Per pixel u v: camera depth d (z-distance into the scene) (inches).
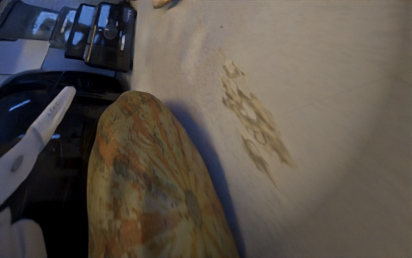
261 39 3.58
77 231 6.99
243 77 3.79
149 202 3.21
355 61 2.69
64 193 7.25
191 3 6.09
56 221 6.98
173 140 3.89
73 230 6.98
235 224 3.98
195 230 3.05
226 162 4.09
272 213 3.41
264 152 3.44
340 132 2.75
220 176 4.23
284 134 3.20
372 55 2.61
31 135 2.90
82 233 7.01
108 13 13.90
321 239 2.97
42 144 2.92
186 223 3.07
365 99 2.62
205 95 4.71
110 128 4.25
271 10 3.53
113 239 3.28
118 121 4.27
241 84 3.82
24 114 8.57
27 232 2.48
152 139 3.78
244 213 3.80
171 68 6.62
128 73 13.39
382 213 2.58
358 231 2.72
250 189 3.68
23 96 9.28
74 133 8.21
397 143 2.48
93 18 14.28
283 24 3.32
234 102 3.91
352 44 2.72
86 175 7.56
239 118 3.80
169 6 7.93
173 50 6.70
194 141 4.99
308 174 3.00
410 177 2.44
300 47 3.09
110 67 11.93
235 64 3.96
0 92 9.74
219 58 4.41
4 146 7.80
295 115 3.08
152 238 3.05
